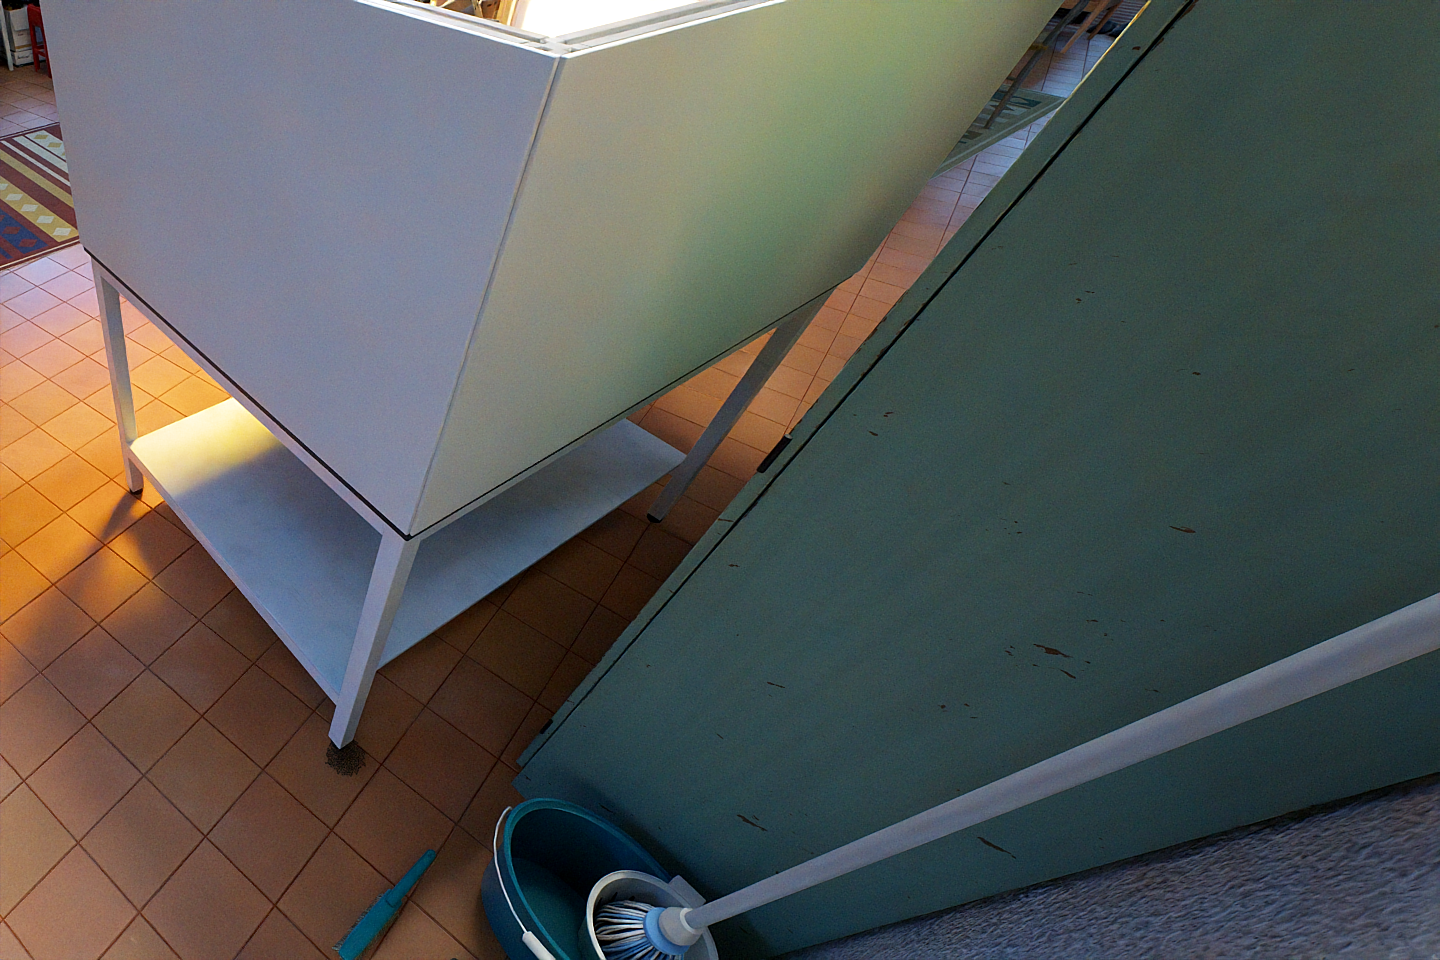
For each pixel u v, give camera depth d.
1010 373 0.600
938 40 0.911
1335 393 0.473
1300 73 0.434
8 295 3.000
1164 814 0.645
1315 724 0.545
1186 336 0.514
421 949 1.331
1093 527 0.599
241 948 1.336
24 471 2.247
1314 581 0.515
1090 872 0.730
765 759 0.973
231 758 1.591
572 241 0.701
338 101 0.729
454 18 0.612
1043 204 0.543
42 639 1.812
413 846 1.458
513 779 1.552
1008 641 0.684
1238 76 0.451
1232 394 0.509
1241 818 0.603
